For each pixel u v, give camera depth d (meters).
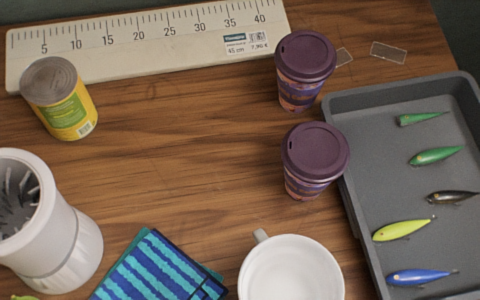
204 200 0.679
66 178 0.689
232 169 0.699
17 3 0.771
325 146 0.588
